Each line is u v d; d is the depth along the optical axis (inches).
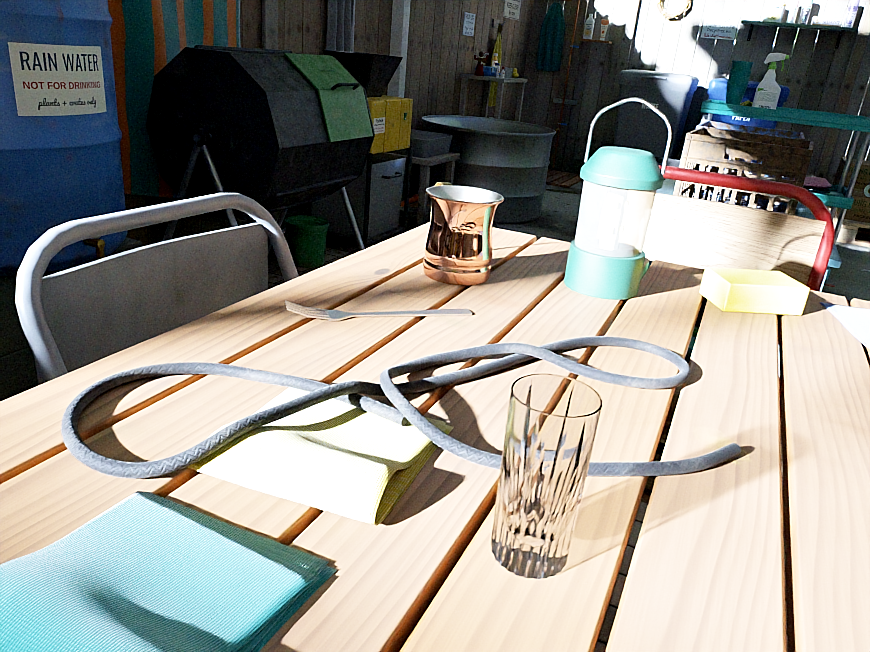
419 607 13.59
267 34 117.37
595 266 31.03
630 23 227.70
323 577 13.65
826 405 23.18
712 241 47.34
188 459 16.00
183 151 88.78
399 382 21.85
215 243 35.86
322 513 15.64
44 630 11.06
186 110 86.49
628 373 24.10
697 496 17.51
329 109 91.77
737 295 31.04
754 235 45.97
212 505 15.43
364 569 14.01
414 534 15.15
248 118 82.96
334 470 15.79
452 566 15.17
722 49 220.47
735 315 31.00
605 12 231.33
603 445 19.41
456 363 23.56
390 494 16.08
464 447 17.83
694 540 15.85
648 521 16.36
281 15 121.93
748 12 214.36
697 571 14.88
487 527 15.60
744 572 14.99
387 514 15.63
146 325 33.34
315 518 15.95
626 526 16.12
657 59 229.22
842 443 20.81
